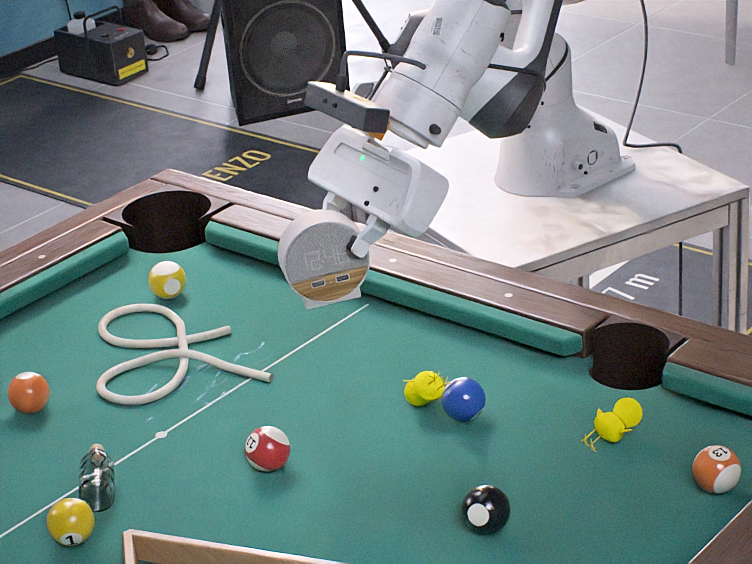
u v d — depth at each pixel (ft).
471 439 6.174
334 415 6.404
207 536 5.764
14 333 7.216
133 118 16.452
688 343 6.404
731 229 8.357
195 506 5.933
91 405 6.619
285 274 5.977
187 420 6.459
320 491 5.954
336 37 16.075
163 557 5.613
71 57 17.622
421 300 6.961
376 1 19.175
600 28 17.724
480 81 6.186
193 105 16.671
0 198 14.993
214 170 15.112
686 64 16.569
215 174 15.029
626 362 6.679
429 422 6.303
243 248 7.593
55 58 18.278
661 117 15.397
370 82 6.122
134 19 18.786
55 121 16.565
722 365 6.238
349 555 5.601
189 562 5.581
